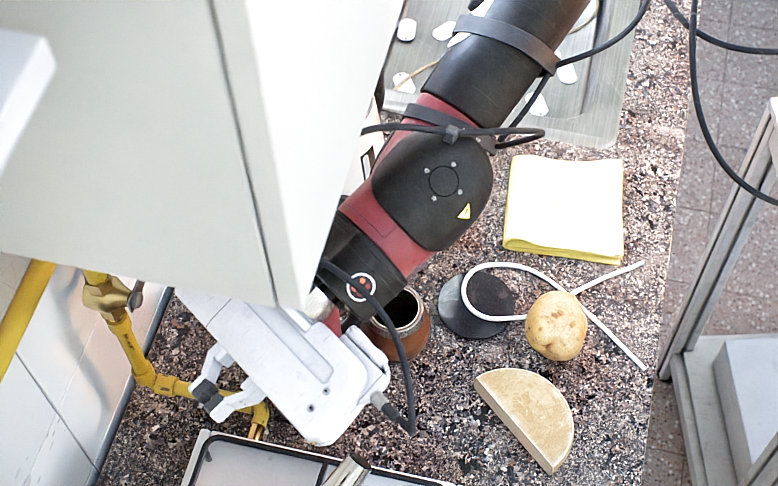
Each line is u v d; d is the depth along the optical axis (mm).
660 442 2192
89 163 658
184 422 1278
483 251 1399
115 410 1288
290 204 665
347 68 750
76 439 1192
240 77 556
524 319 1346
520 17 1046
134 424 1277
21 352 1018
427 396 1293
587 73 1777
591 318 1341
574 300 1289
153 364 1318
